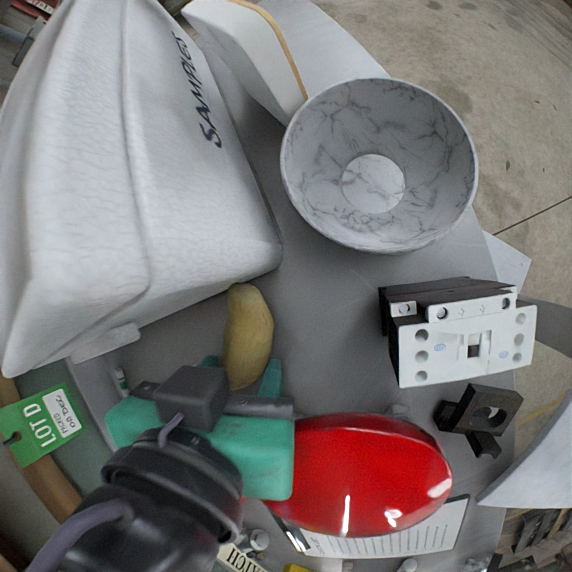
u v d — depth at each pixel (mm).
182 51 134
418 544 200
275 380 173
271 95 128
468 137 102
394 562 222
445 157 131
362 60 164
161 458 65
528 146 681
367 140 165
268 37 78
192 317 252
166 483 56
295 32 175
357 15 801
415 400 192
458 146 115
